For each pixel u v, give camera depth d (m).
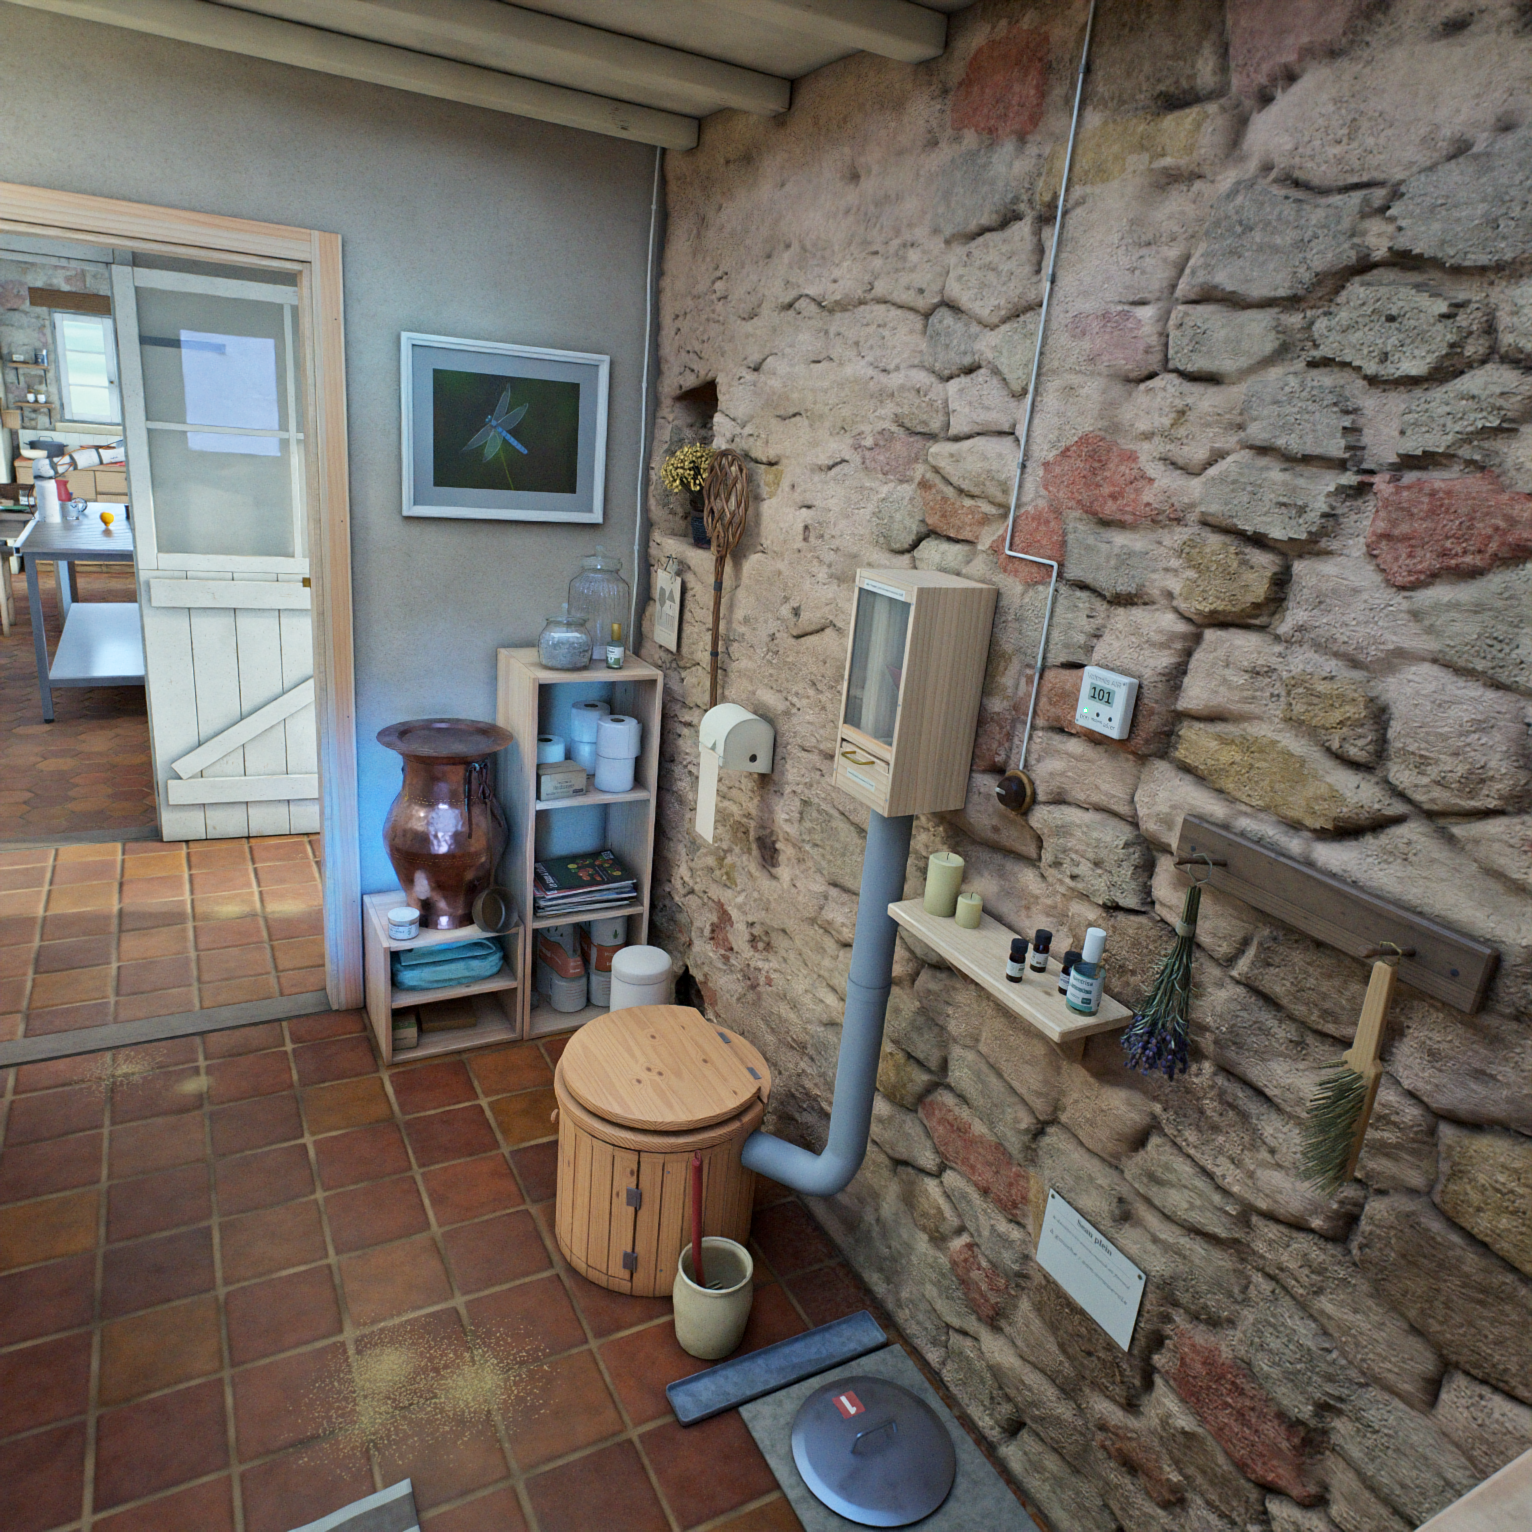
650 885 3.150
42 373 8.884
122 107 2.297
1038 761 1.772
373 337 2.663
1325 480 1.321
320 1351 2.062
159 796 4.081
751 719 2.484
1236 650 1.443
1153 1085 1.632
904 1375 2.121
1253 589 1.410
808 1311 2.264
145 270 3.547
